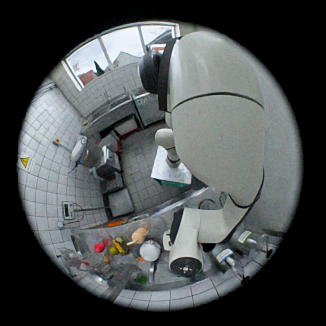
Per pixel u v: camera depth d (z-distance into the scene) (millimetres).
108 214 1141
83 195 816
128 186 1415
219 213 138
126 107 1212
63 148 630
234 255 119
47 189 260
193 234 117
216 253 212
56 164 472
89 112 1218
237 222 78
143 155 1638
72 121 836
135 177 1468
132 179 1460
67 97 533
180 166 691
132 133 1972
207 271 163
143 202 1268
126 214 1207
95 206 952
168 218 395
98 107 1257
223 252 185
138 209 1227
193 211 166
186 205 411
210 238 106
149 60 52
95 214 865
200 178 67
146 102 1274
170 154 494
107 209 1188
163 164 720
